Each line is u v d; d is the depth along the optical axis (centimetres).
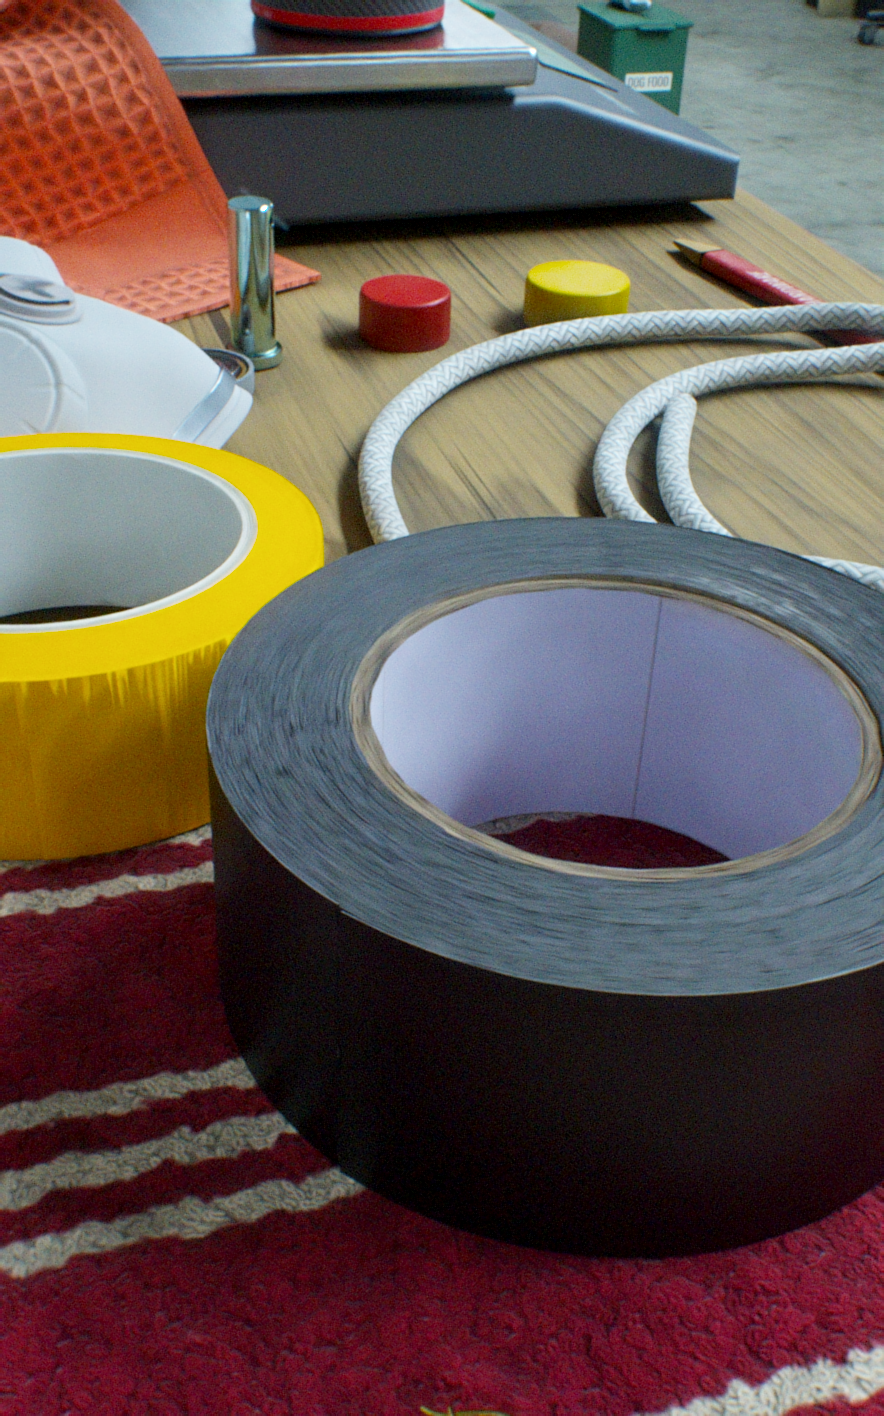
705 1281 22.2
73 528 35.6
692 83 463.5
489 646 28.2
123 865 29.1
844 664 26.2
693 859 29.8
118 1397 20.4
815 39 522.0
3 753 27.7
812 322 52.3
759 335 53.7
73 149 53.7
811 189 378.0
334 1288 21.9
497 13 81.5
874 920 20.9
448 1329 21.4
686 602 27.9
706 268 58.5
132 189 55.6
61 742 27.8
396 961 20.5
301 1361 20.9
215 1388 20.6
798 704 27.0
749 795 28.8
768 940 20.5
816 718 26.6
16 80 52.0
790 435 47.0
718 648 28.0
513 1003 20.0
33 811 28.4
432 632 27.1
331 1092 22.8
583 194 61.3
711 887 21.4
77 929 27.6
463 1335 21.3
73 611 37.2
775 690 27.4
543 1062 20.4
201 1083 24.8
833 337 53.2
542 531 29.6
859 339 52.2
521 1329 21.4
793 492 43.9
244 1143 23.9
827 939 20.6
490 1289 21.9
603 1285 22.1
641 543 29.4
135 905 28.2
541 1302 21.8
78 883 28.6
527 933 20.4
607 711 29.5
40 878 28.7
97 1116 24.2
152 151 54.7
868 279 58.9
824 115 438.1
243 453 44.6
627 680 29.1
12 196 54.3
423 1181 22.5
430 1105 21.6
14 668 27.3
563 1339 21.3
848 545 41.4
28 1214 22.7
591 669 29.0
